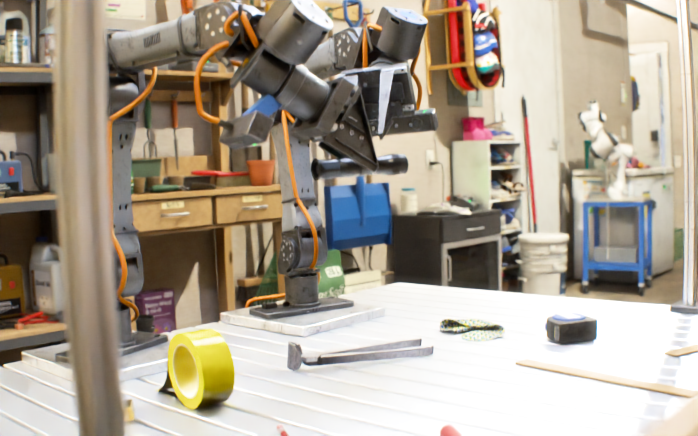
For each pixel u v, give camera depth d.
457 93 5.131
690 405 0.253
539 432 0.825
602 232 5.981
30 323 2.687
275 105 0.978
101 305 0.389
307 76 0.981
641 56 8.180
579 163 6.413
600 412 0.882
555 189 6.124
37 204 2.633
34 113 3.089
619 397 0.924
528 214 5.835
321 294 3.684
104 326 0.389
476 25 4.693
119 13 3.354
